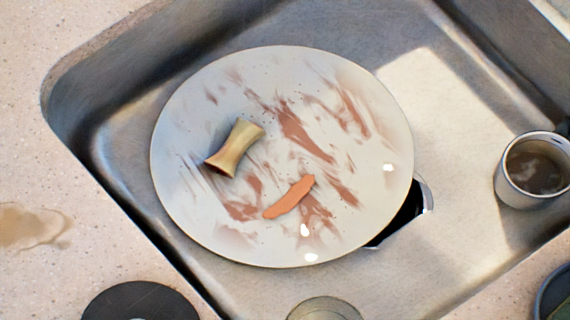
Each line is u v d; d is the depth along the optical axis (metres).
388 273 1.346
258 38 1.411
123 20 1.172
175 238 1.355
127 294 1.087
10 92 1.149
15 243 1.113
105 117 1.380
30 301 1.100
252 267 1.348
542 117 1.383
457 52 1.406
